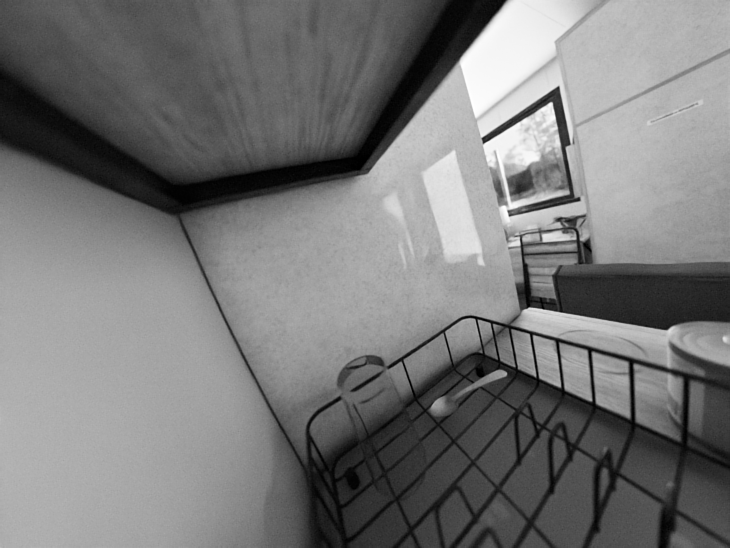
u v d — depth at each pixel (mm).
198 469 99
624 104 870
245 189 187
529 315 428
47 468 51
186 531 79
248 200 215
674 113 762
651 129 829
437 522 127
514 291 439
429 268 328
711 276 303
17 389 51
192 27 69
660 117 796
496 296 409
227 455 125
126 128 97
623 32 793
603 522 136
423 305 323
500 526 153
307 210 244
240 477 127
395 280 299
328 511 151
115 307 91
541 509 142
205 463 105
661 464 152
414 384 317
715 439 141
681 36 683
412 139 313
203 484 98
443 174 342
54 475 51
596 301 460
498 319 413
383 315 291
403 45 107
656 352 245
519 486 173
